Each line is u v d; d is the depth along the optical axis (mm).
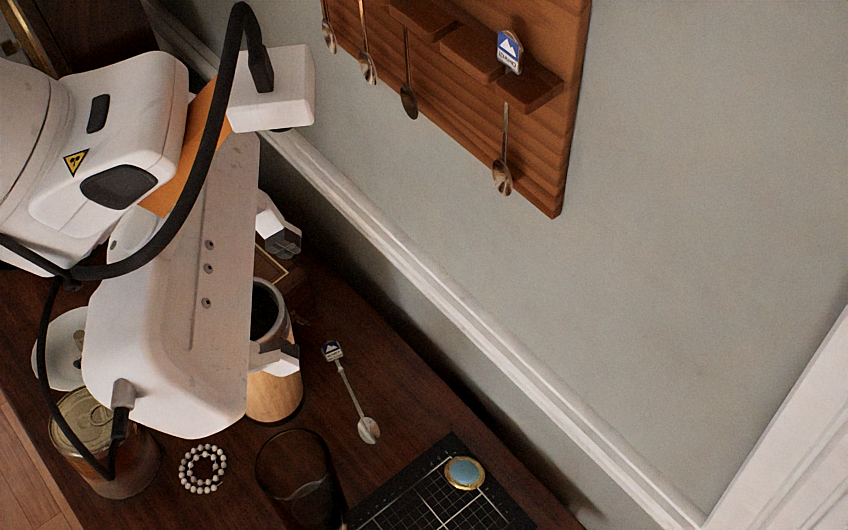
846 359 421
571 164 551
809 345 466
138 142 360
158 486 869
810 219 415
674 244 512
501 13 502
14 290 1020
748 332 502
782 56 375
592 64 480
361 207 873
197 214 469
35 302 1009
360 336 966
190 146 383
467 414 905
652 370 614
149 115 367
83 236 389
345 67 745
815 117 379
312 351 957
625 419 691
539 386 749
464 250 759
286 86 363
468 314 796
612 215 546
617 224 548
